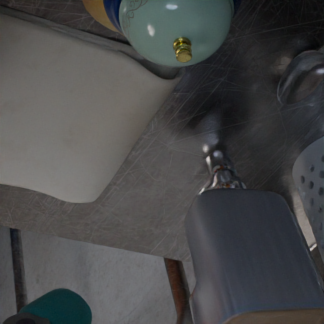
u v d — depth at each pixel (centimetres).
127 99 53.0
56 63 50.1
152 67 52.0
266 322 51.3
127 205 66.9
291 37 52.3
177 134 59.6
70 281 144.3
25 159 58.1
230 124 59.6
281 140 62.5
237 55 53.0
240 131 60.6
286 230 55.4
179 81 54.4
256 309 49.3
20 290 136.5
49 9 46.6
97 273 134.4
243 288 50.4
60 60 49.9
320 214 60.6
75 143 57.5
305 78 55.8
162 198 66.9
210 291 52.5
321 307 51.0
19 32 47.2
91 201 64.1
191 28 35.4
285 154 64.4
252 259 52.3
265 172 66.2
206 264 53.5
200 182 65.8
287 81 55.7
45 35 47.8
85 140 57.1
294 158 65.1
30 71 50.4
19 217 65.6
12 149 57.0
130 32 36.8
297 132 62.0
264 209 56.3
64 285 146.5
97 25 48.5
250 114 59.0
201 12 35.0
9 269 177.4
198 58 37.6
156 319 113.3
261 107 58.4
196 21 35.2
